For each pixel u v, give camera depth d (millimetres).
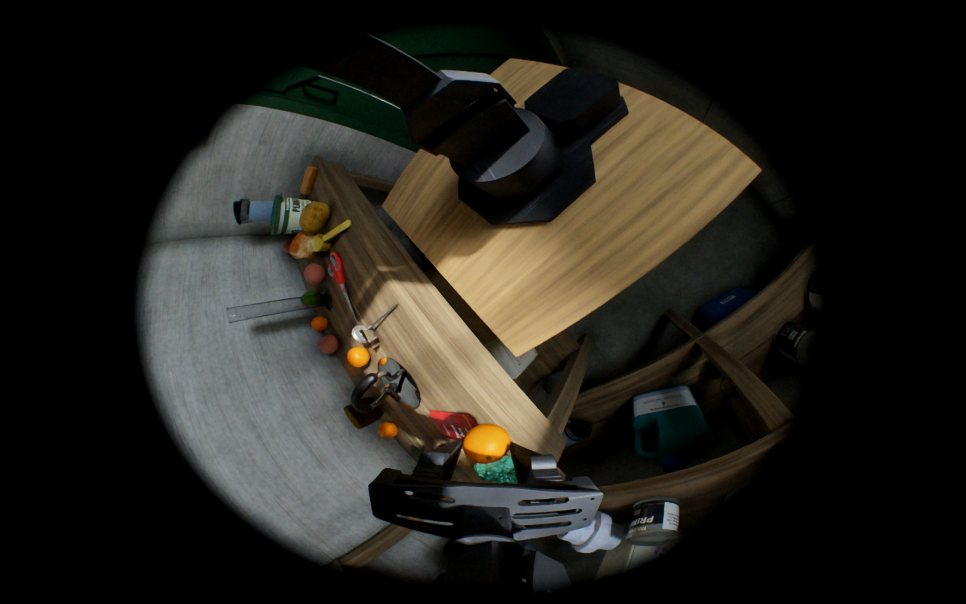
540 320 294
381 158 694
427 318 354
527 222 271
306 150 464
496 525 68
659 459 283
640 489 165
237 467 196
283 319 536
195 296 333
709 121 292
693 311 677
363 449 444
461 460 363
